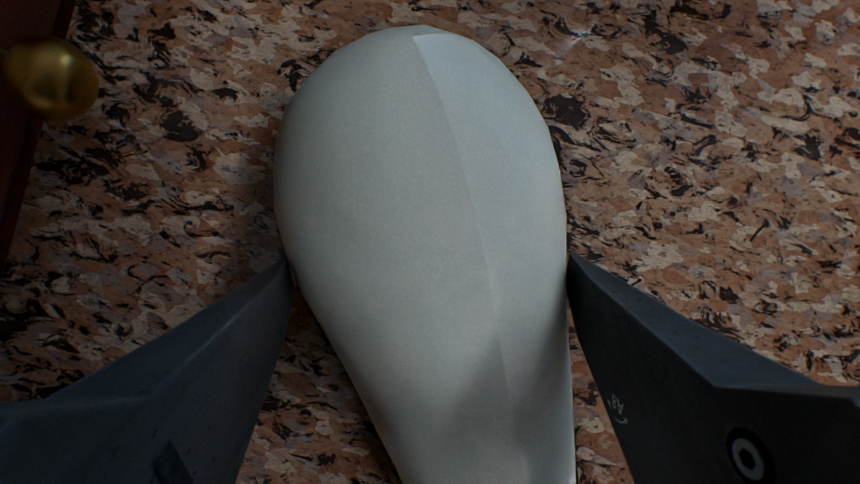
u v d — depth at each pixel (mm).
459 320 99
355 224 96
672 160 172
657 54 170
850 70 174
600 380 109
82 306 163
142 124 163
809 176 174
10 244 161
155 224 164
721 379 74
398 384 107
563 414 120
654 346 87
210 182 164
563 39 169
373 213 94
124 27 162
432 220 93
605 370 106
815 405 56
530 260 102
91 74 125
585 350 115
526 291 103
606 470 173
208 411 88
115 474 66
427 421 109
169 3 162
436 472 114
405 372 105
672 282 173
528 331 106
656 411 88
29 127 155
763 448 64
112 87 162
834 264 175
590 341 112
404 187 93
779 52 172
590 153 170
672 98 171
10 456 51
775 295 174
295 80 165
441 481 115
